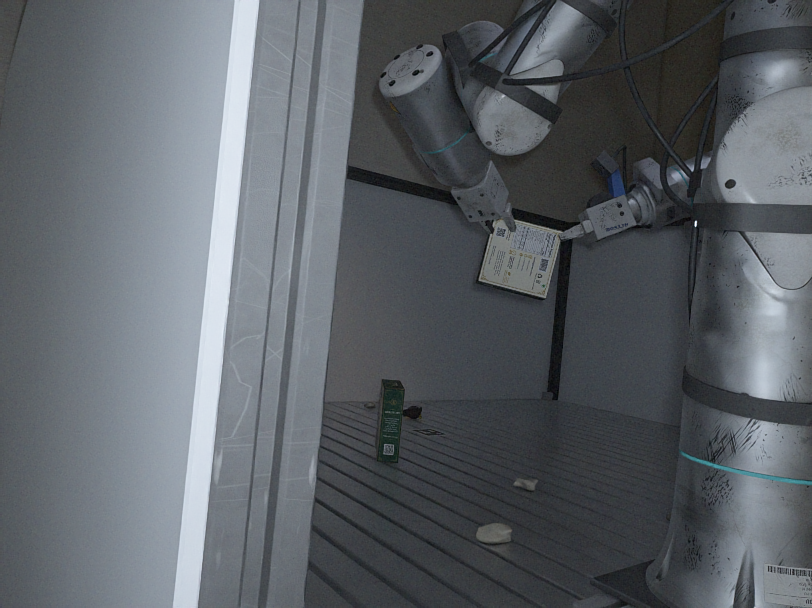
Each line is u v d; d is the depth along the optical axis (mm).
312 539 687
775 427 468
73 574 242
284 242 164
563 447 1348
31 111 612
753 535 469
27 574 346
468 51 810
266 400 163
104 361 230
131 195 218
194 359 148
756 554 467
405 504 846
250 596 162
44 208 440
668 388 1864
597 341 2082
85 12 357
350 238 1679
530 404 2010
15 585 385
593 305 2108
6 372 579
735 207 478
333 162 164
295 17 155
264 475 163
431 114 846
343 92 165
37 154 520
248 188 150
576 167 2445
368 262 1718
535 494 955
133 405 190
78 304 288
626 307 2004
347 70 165
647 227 1149
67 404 288
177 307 162
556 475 1092
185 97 174
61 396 304
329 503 817
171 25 194
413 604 572
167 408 162
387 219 1750
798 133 462
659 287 1917
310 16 165
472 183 966
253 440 154
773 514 465
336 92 163
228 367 149
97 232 265
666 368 1875
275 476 162
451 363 1920
